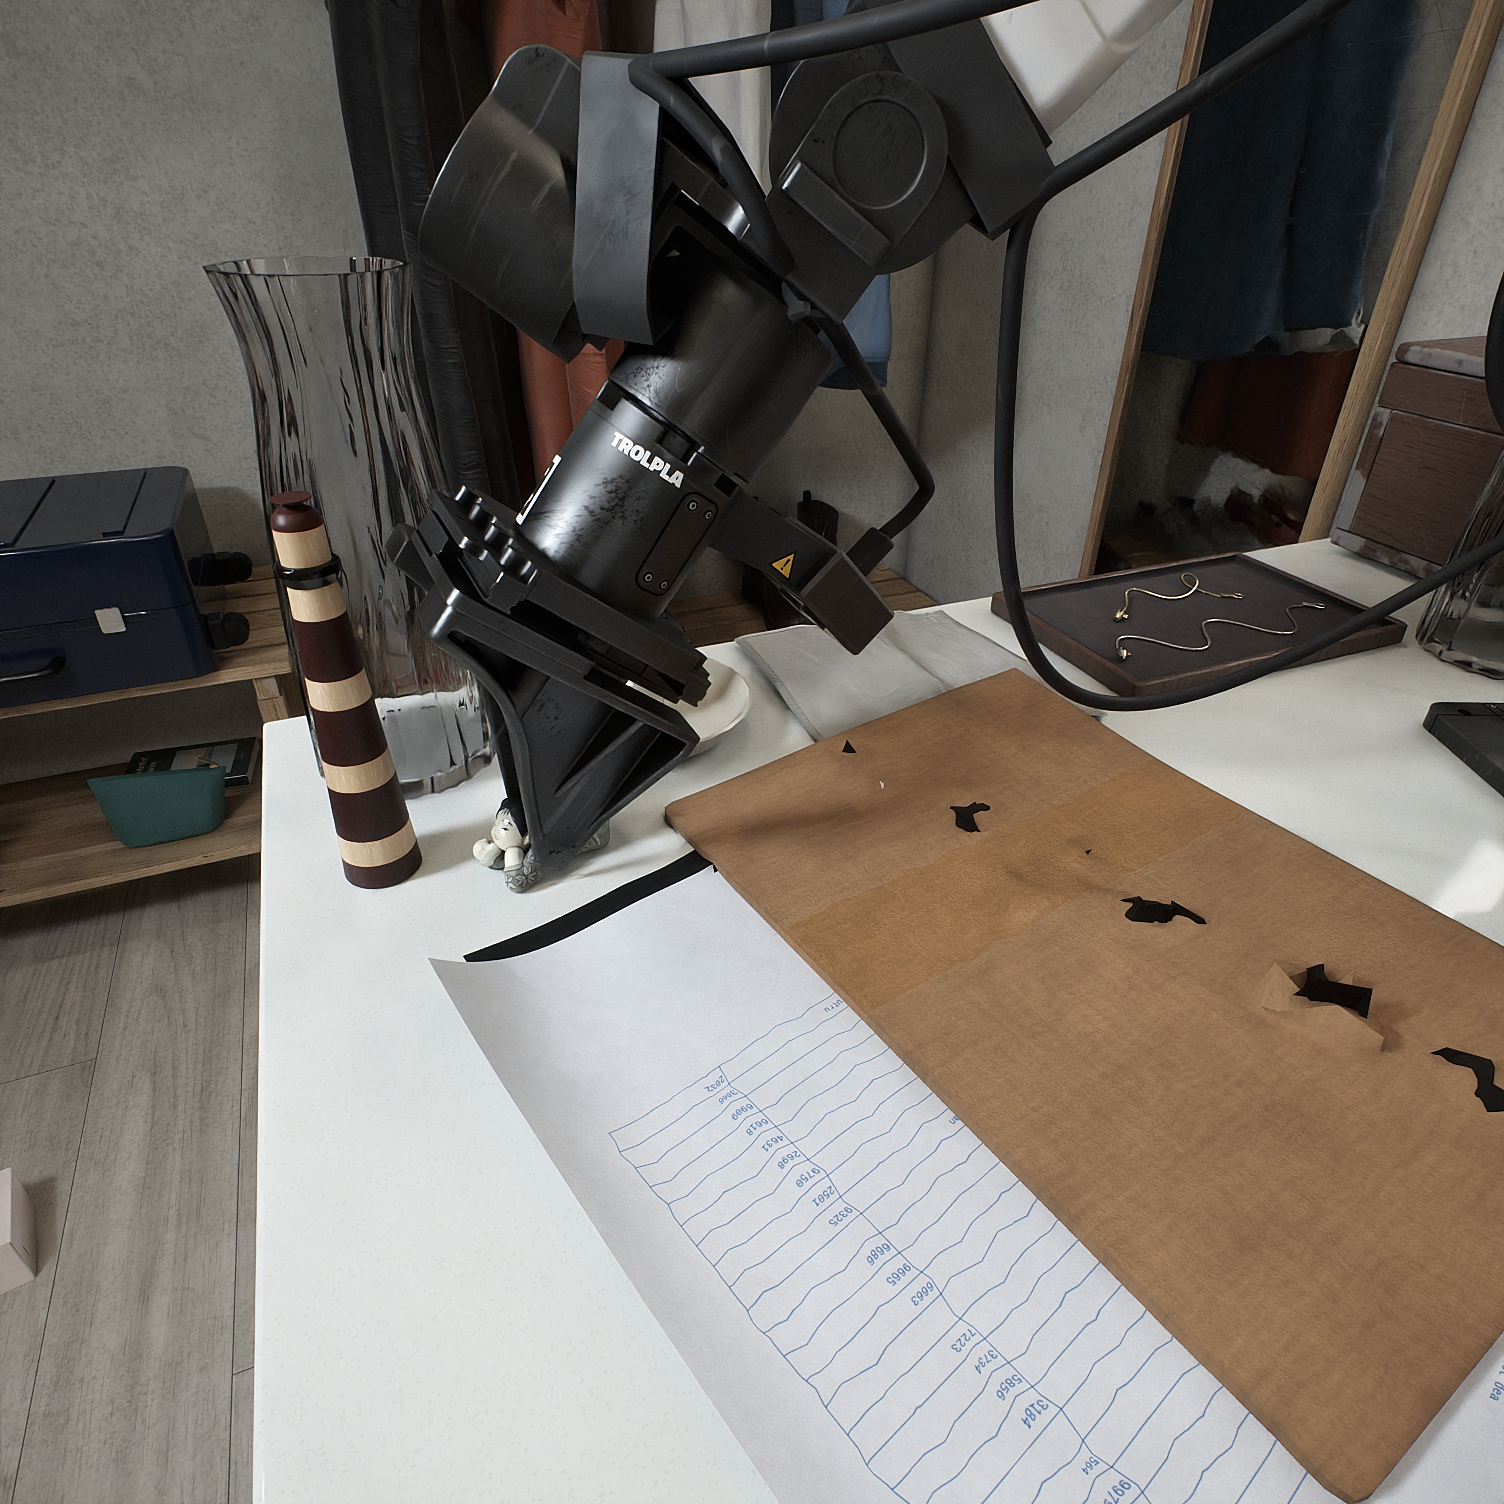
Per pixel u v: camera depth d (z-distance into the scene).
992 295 1.807
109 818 1.526
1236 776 0.438
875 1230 0.250
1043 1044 0.299
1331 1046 0.298
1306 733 0.471
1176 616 0.574
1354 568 0.660
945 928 0.343
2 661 1.236
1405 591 0.376
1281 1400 0.213
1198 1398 0.218
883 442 2.108
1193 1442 0.210
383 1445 0.209
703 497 0.302
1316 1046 0.298
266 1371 0.221
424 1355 0.225
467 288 0.291
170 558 1.259
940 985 0.319
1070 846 0.381
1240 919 0.350
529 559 0.280
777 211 0.253
